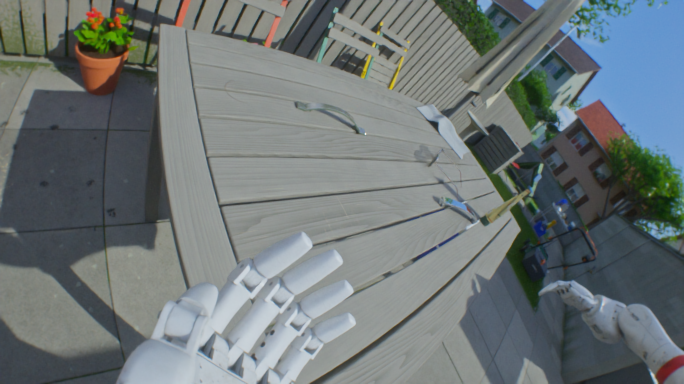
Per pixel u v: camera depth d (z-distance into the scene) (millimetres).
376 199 481
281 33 1504
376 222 442
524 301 2468
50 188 648
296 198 387
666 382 218
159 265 805
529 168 6628
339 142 523
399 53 1962
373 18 1665
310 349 148
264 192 341
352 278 342
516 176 7484
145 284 736
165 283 784
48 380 377
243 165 346
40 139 686
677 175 7596
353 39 1237
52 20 702
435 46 2159
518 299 2387
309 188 396
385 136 678
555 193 7349
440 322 386
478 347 1535
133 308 664
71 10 729
